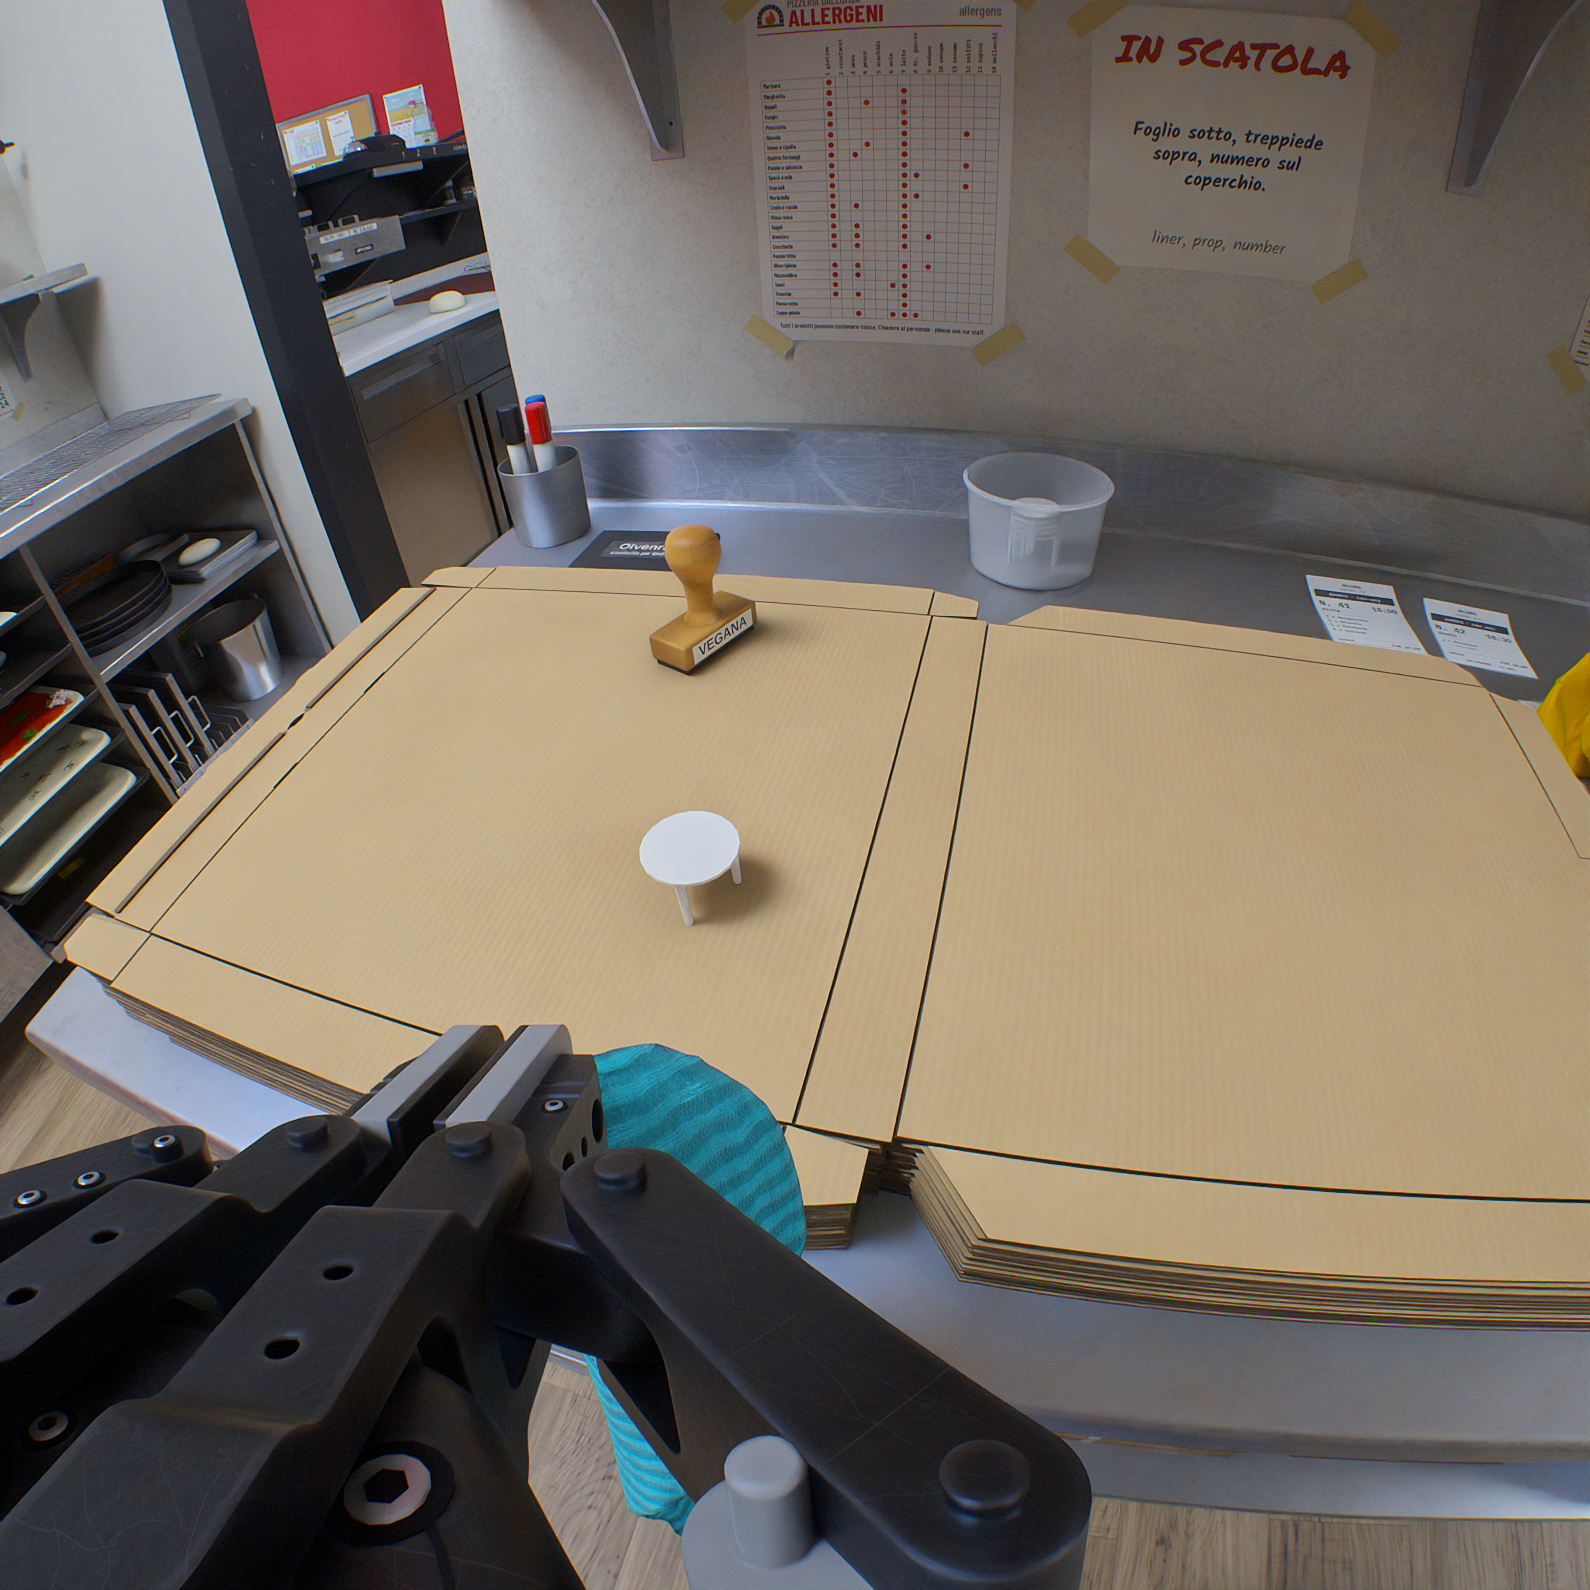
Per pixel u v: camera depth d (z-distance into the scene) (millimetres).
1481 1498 588
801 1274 59
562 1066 115
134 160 1236
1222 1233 223
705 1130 148
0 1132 1172
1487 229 469
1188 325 597
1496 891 310
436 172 2544
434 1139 82
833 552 692
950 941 320
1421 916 305
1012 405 685
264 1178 72
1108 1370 238
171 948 331
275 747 444
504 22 544
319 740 447
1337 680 434
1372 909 311
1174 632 477
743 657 478
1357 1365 224
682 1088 148
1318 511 629
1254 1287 223
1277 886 326
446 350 2011
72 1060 343
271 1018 302
